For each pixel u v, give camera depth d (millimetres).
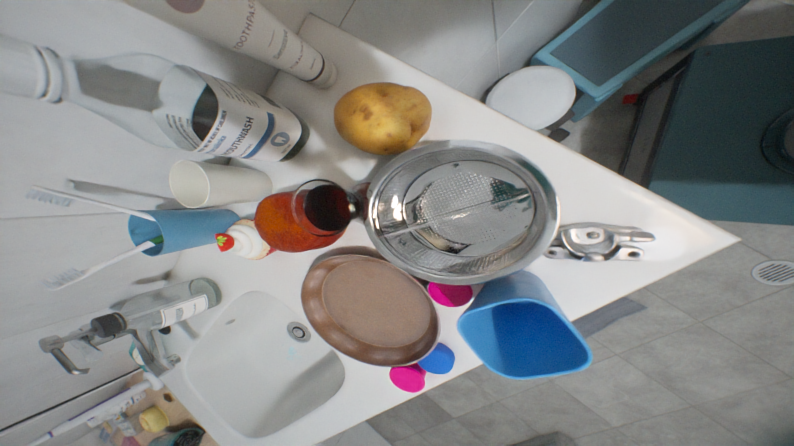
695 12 587
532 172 162
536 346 184
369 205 212
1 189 230
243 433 522
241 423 540
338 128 224
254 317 591
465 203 250
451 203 255
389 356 307
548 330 194
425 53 455
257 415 558
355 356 317
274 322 604
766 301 790
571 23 785
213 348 587
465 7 426
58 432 562
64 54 190
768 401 838
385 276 297
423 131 221
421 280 287
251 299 490
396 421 1483
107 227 329
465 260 246
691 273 844
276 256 368
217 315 460
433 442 1411
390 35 372
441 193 257
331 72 264
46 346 284
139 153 281
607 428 1047
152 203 344
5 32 167
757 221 554
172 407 731
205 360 586
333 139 292
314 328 332
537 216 207
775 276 770
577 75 692
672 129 574
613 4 635
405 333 303
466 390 1262
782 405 827
